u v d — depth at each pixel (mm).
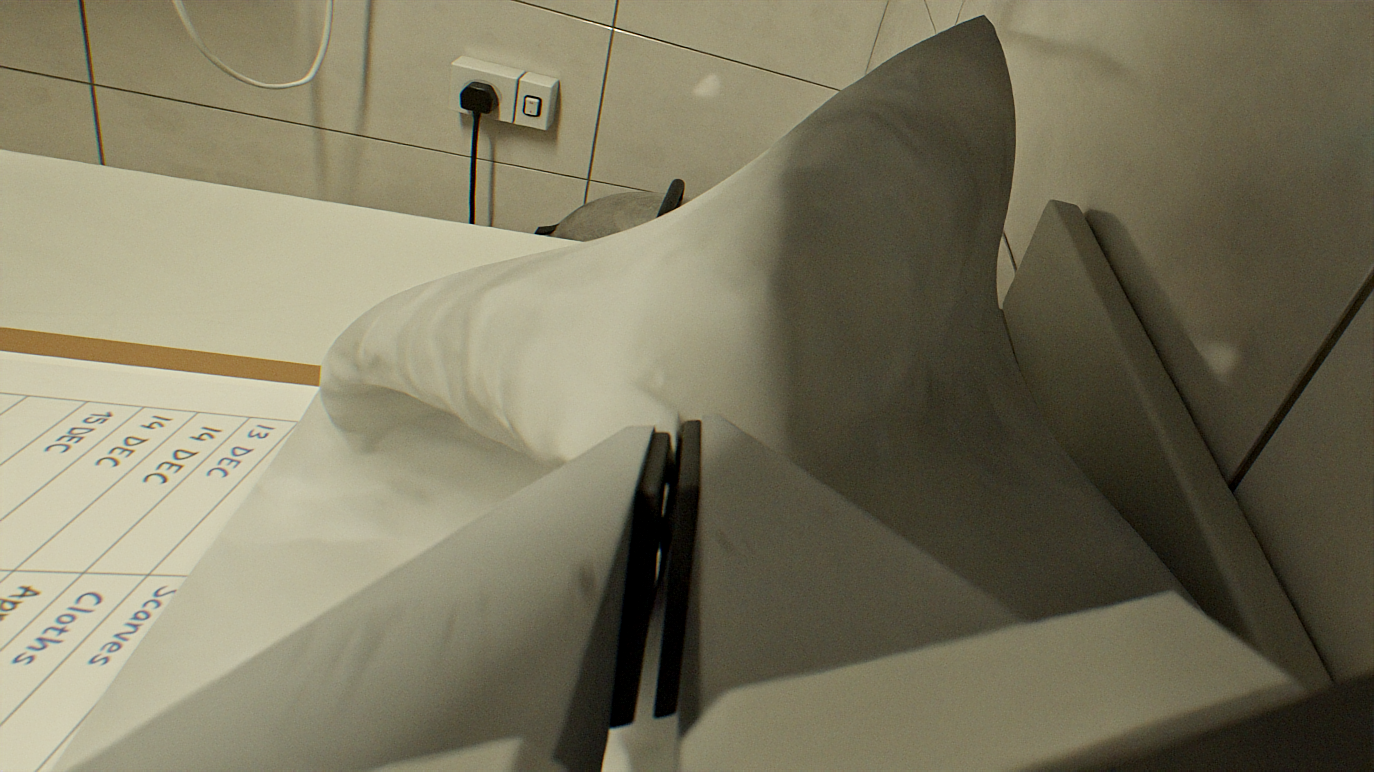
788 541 54
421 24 1082
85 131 1027
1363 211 196
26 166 219
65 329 185
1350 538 176
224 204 236
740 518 58
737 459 76
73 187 219
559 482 66
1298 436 198
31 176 217
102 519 153
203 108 1054
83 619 139
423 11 1074
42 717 126
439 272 247
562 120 1207
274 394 188
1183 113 292
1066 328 297
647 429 89
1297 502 193
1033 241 351
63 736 126
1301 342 206
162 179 234
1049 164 410
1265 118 244
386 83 1106
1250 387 220
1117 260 313
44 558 144
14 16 945
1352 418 184
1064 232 322
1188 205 273
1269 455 206
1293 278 214
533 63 1152
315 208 249
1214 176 263
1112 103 354
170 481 163
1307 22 236
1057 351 300
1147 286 286
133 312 195
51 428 162
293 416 185
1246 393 221
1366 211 195
